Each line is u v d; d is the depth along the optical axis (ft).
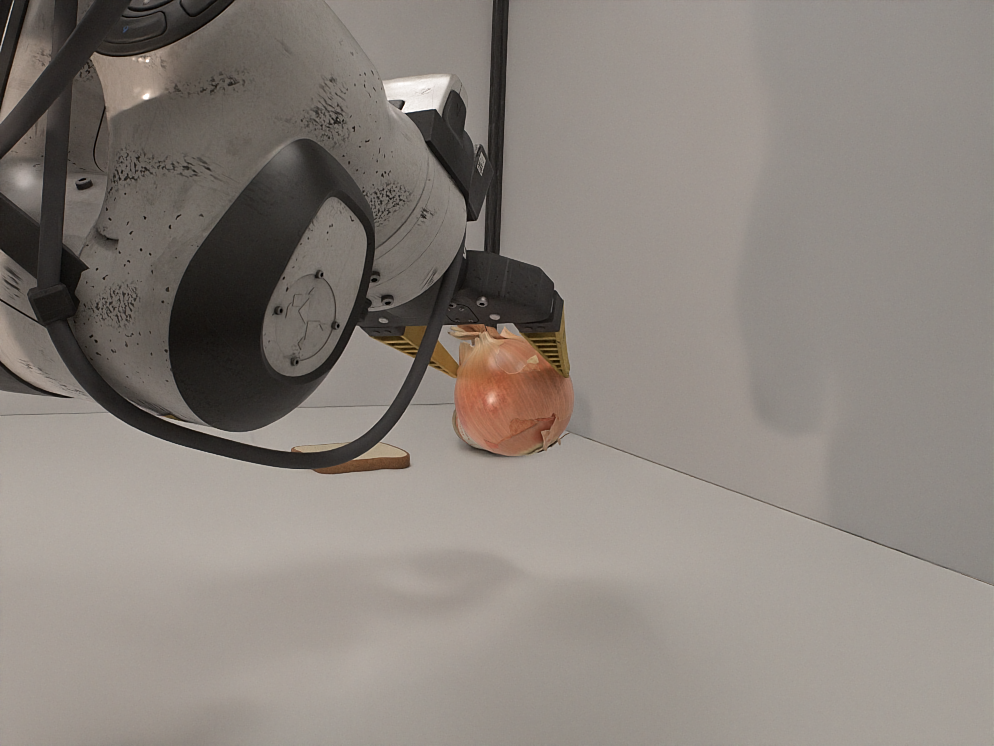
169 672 1.694
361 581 2.217
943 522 2.499
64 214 1.167
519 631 1.947
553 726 1.547
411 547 2.498
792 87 3.006
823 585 2.313
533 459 3.716
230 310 1.073
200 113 1.076
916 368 2.574
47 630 1.861
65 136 1.109
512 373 1.975
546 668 1.771
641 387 3.824
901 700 1.692
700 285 3.457
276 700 1.602
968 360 2.424
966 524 2.435
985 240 2.375
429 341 1.540
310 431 4.145
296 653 1.796
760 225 3.152
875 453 2.709
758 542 2.668
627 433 3.924
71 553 2.343
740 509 3.040
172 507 2.807
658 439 3.716
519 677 1.728
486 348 2.044
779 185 3.066
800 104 2.974
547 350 1.901
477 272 1.663
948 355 2.479
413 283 1.489
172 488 3.036
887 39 2.654
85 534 2.505
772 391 3.106
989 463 2.371
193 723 1.512
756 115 3.165
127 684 1.641
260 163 1.126
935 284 2.515
